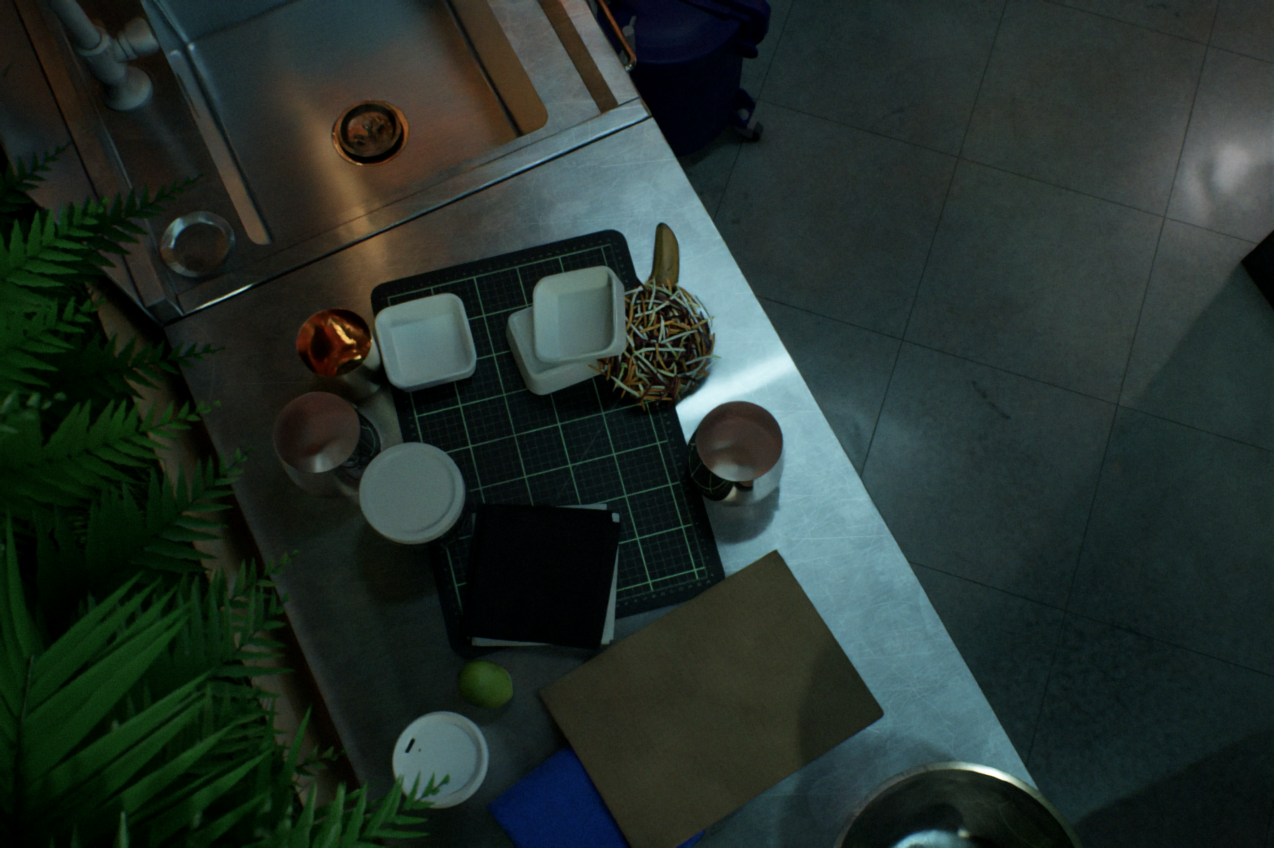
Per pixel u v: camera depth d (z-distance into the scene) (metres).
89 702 0.652
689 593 1.403
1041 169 2.505
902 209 2.478
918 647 1.392
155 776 0.677
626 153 1.560
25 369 0.984
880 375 2.381
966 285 2.434
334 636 1.390
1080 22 2.601
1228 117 2.541
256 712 0.844
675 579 1.408
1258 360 2.395
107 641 0.917
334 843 0.752
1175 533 2.300
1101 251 2.456
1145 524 2.304
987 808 1.306
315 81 1.912
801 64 2.567
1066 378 2.382
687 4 2.142
